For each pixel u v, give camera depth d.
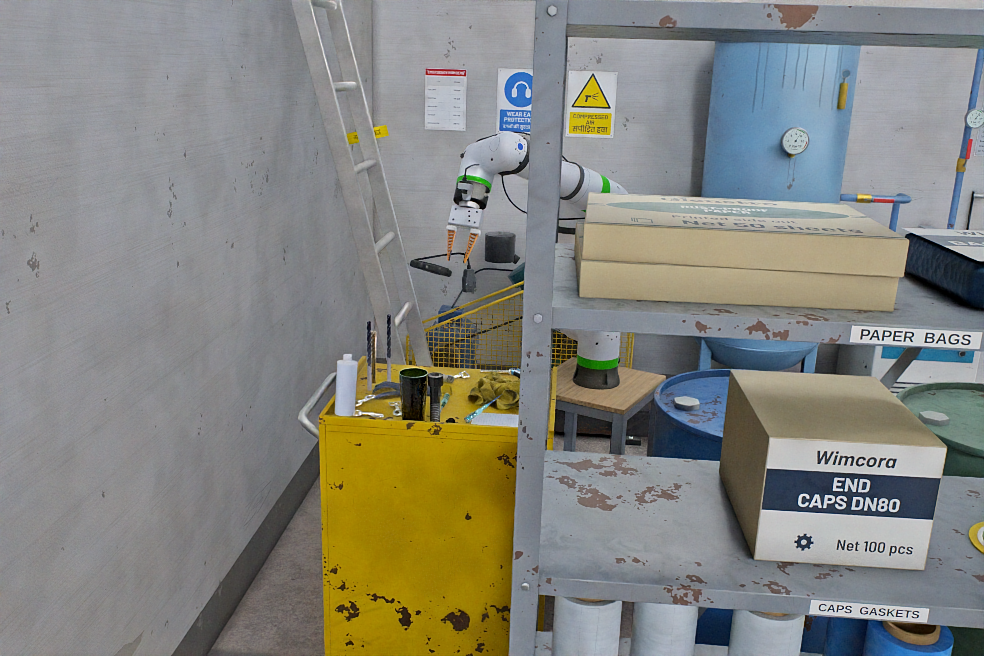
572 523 1.426
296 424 3.469
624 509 1.476
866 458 1.277
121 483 2.079
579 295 1.214
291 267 3.297
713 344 4.101
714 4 1.044
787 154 3.746
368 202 4.529
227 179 2.629
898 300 1.253
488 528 2.313
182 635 2.478
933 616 1.236
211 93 2.479
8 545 1.655
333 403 2.367
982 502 1.540
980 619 1.231
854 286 1.184
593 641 1.418
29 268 1.675
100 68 1.889
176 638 2.439
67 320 1.814
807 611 1.251
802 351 4.034
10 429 1.643
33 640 1.753
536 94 1.086
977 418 2.362
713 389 2.517
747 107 3.768
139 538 2.186
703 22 1.050
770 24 1.045
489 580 2.355
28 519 1.715
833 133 3.763
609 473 1.606
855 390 1.479
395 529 2.338
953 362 4.012
